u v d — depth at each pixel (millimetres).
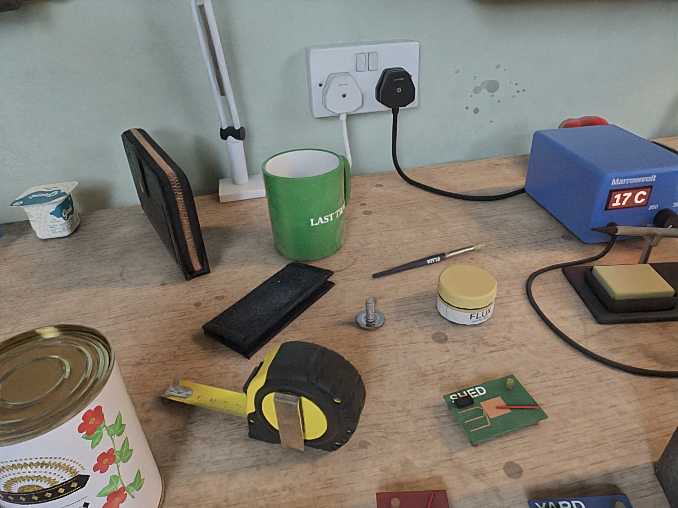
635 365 349
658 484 269
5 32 526
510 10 641
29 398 207
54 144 601
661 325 384
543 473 280
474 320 390
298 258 484
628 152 484
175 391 336
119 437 227
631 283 395
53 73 559
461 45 652
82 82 572
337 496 274
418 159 729
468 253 489
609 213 465
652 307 387
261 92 626
